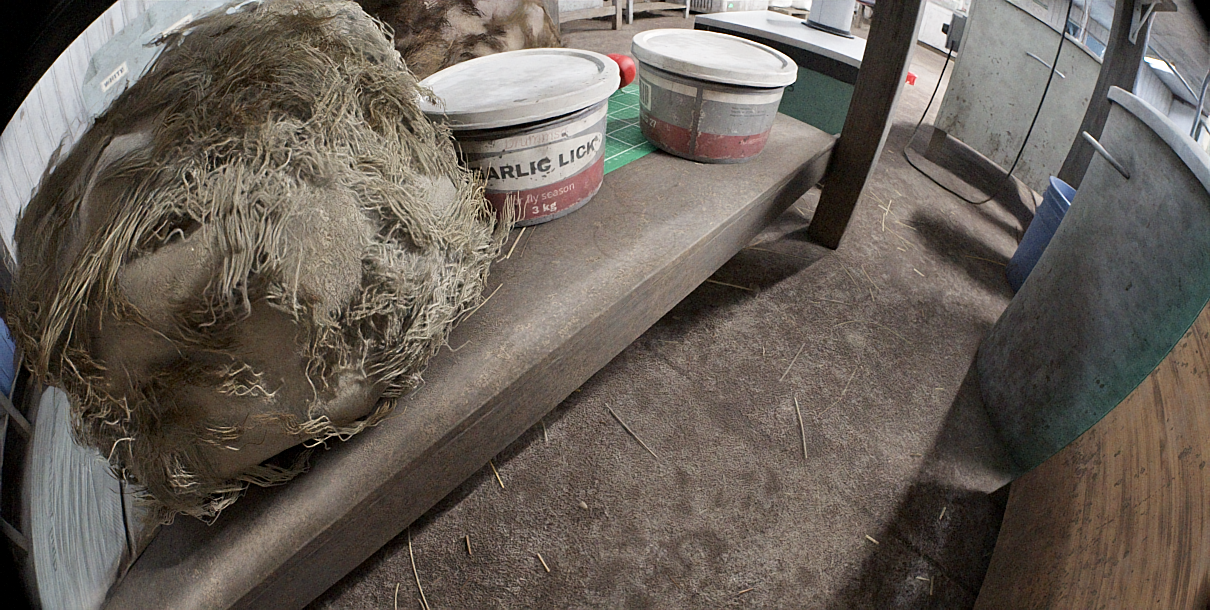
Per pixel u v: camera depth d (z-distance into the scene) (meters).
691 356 0.518
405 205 0.175
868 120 0.481
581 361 0.315
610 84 0.297
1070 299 0.283
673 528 0.380
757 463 0.424
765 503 0.393
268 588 0.159
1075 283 0.274
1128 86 0.242
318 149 0.135
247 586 0.146
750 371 0.503
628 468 0.423
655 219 0.371
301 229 0.125
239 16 0.112
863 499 0.386
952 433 0.428
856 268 0.635
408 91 0.204
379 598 0.310
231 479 0.173
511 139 0.284
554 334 0.284
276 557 0.165
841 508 0.382
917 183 0.874
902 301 0.587
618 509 0.393
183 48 0.083
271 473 0.189
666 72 0.372
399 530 0.248
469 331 0.285
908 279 0.623
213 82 0.103
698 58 0.366
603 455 0.432
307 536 0.179
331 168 0.139
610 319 0.312
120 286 0.074
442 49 0.423
